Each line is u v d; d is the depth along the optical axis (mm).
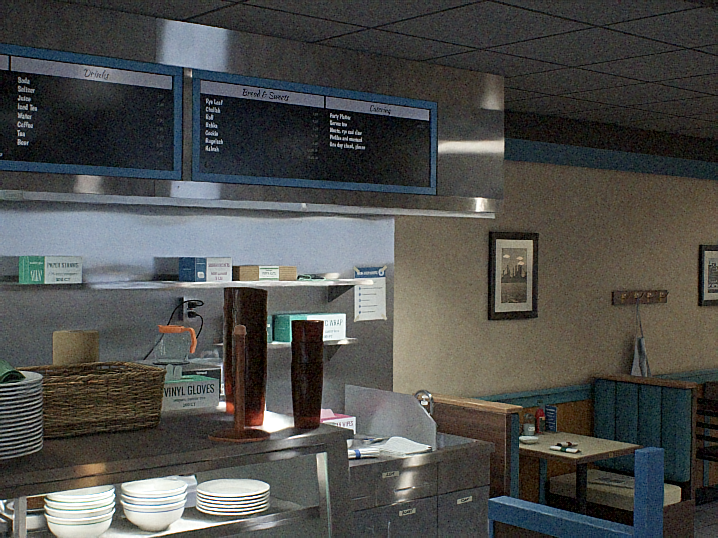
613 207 6941
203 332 4912
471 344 6084
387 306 5653
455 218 5984
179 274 4716
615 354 6978
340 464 2334
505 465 5198
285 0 3579
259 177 4152
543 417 6283
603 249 6877
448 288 5956
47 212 4408
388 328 5660
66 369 2460
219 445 2124
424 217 5827
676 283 7431
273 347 4969
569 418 6658
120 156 3768
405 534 4775
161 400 2339
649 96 5654
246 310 2347
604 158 6839
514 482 5251
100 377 2220
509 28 3992
